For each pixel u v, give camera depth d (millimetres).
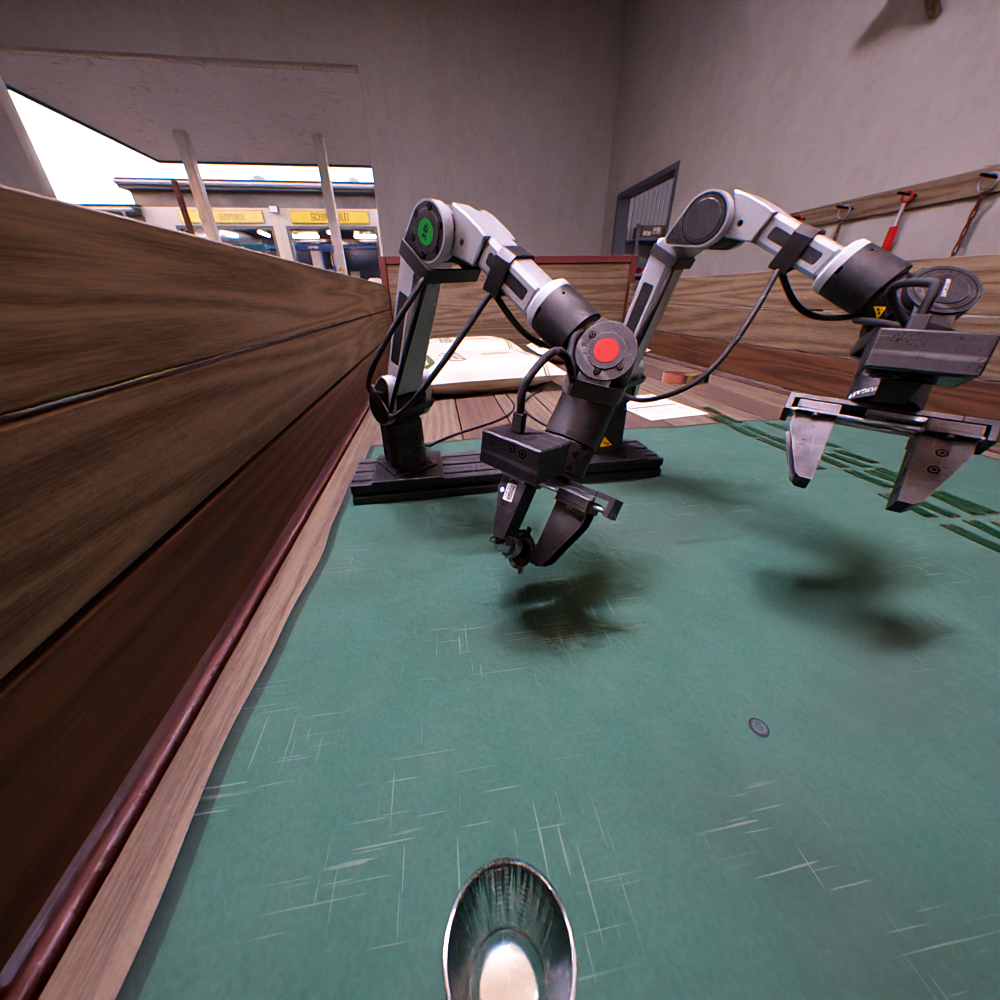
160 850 251
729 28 2742
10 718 205
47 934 215
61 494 242
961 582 465
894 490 338
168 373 361
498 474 681
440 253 413
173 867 242
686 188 3327
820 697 337
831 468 767
